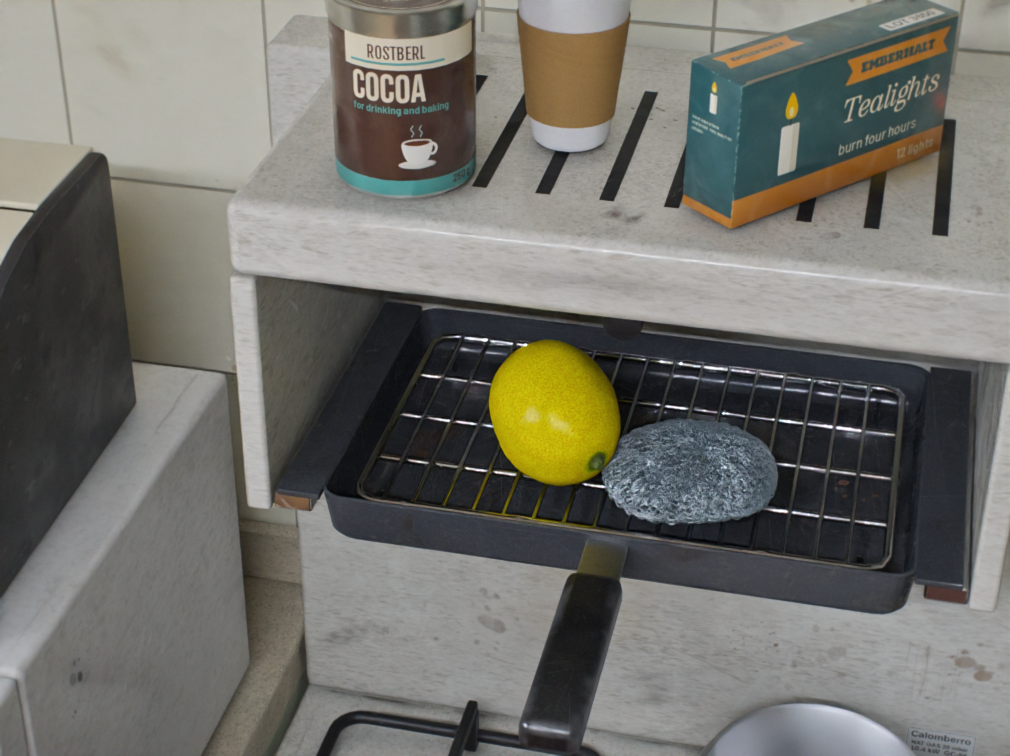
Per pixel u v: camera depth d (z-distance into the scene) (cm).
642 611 138.5
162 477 120.3
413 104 97.3
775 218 99.1
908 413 122.4
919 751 139.4
